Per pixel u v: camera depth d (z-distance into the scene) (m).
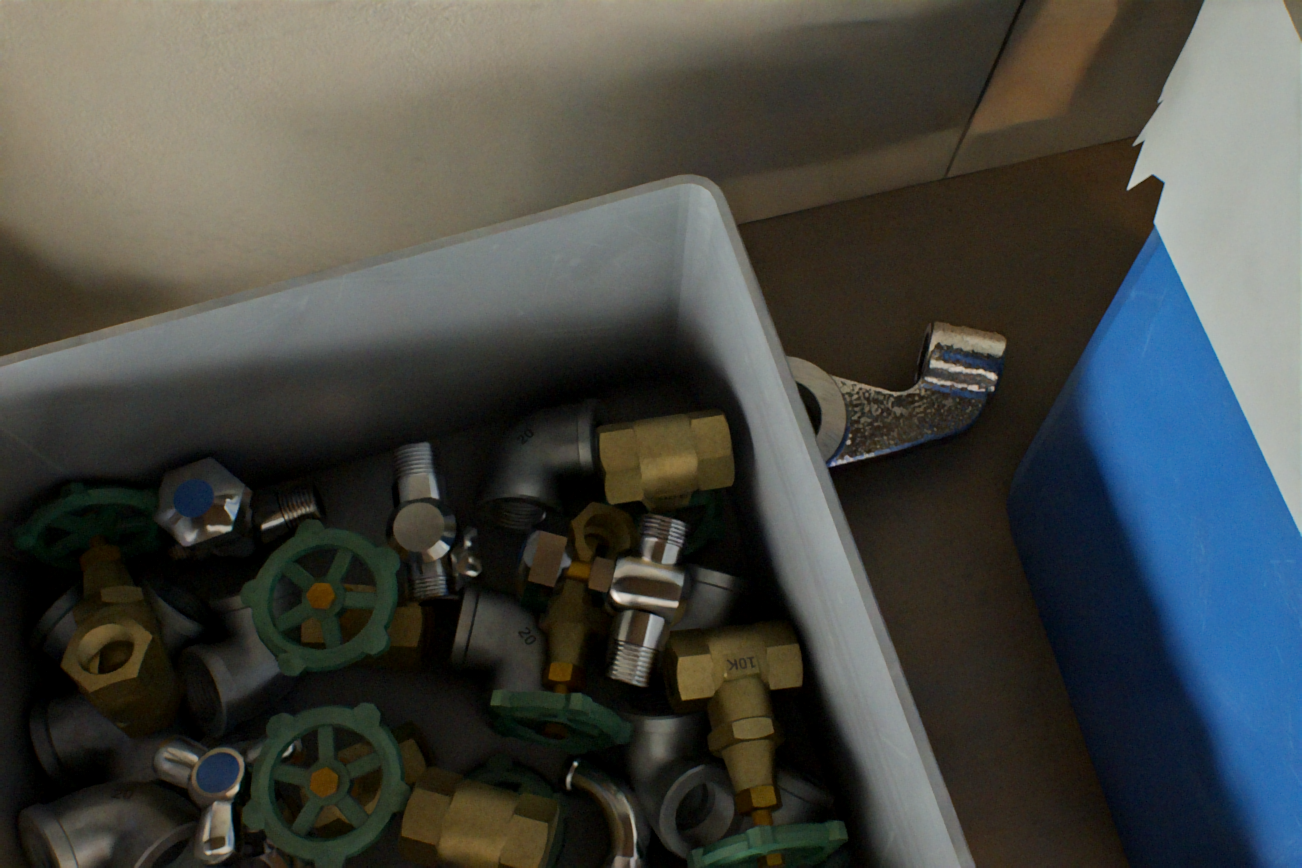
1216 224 0.262
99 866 0.424
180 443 0.468
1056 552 0.472
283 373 0.441
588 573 0.447
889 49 0.524
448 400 0.506
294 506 0.504
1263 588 0.311
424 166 0.520
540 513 0.516
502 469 0.498
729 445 0.441
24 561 0.507
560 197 0.573
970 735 0.501
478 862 0.396
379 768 0.446
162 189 0.490
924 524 0.530
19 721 0.465
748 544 0.514
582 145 0.535
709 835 0.456
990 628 0.515
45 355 0.383
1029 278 0.569
